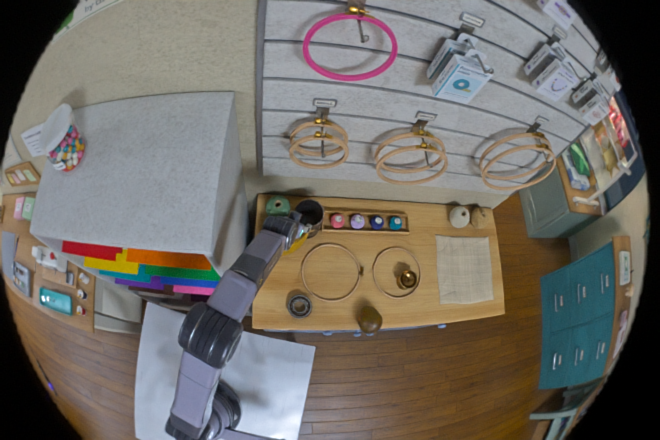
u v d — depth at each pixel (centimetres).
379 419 159.0
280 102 66.2
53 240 56.1
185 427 47.8
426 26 45.7
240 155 86.4
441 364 175.9
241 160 90.9
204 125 59.5
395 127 74.6
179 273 75.9
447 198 115.9
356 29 47.8
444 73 48.4
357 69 57.3
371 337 177.4
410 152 84.7
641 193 107.4
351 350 173.2
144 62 51.3
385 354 174.7
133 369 146.8
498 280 111.5
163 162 55.5
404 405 163.8
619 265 116.6
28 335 121.1
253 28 48.6
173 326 94.5
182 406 46.3
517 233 218.2
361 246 108.6
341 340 174.6
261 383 92.7
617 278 112.7
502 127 70.9
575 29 31.3
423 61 54.7
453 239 114.6
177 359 90.6
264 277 54.8
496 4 37.4
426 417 161.7
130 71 52.6
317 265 104.2
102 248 62.7
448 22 43.8
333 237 108.3
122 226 49.9
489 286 110.0
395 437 155.0
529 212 218.1
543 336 188.7
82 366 135.9
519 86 55.8
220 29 47.7
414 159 87.9
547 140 66.9
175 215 52.3
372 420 158.4
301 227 76.6
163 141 57.0
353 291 101.8
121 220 50.2
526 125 68.7
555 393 171.4
